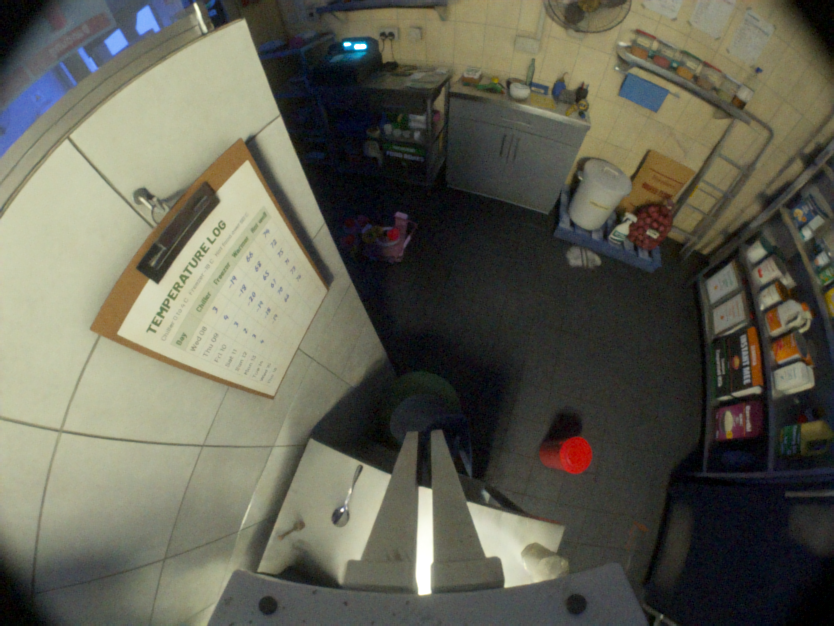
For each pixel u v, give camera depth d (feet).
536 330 5.320
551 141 4.717
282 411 1.598
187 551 0.878
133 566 0.556
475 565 0.251
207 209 0.697
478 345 5.236
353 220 6.282
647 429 4.334
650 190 5.011
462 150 5.728
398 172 6.862
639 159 5.041
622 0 2.084
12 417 0.240
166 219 0.580
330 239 1.583
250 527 1.443
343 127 5.934
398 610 0.183
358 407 3.264
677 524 2.929
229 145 0.727
